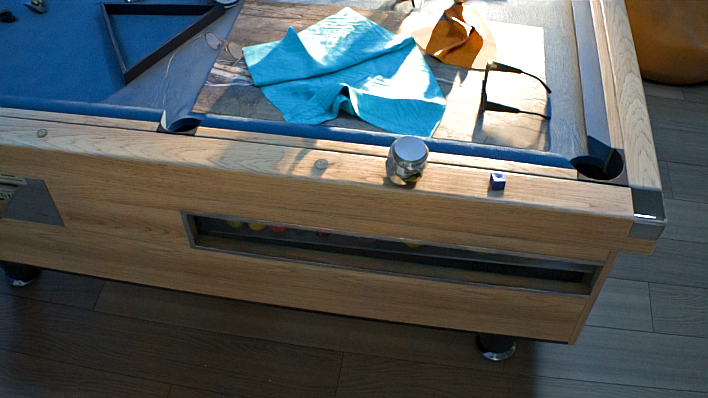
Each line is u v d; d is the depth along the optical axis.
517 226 1.277
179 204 1.503
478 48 1.589
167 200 1.500
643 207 1.227
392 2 1.719
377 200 1.284
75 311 2.032
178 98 1.481
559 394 1.866
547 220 1.252
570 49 1.603
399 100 1.441
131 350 1.951
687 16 2.671
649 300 2.064
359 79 1.514
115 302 2.057
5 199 1.525
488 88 1.502
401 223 1.323
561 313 1.588
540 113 1.451
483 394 1.871
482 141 1.394
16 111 1.397
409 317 1.696
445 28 1.641
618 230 1.242
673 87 2.734
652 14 2.603
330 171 1.283
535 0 1.738
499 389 1.880
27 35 1.648
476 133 1.409
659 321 2.014
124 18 1.684
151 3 1.670
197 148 1.322
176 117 1.441
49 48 1.609
